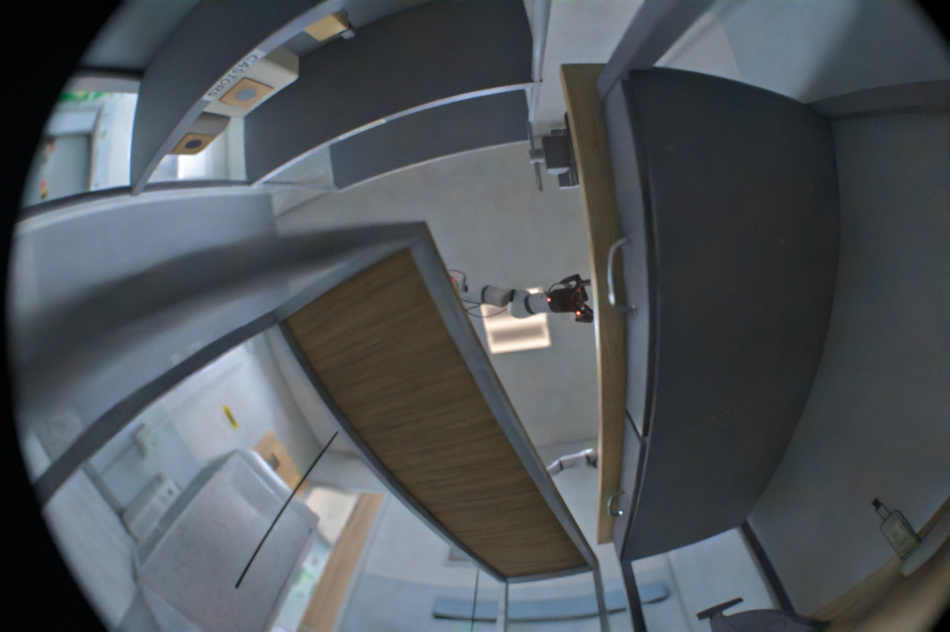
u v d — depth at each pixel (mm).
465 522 621
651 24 171
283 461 2342
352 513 2262
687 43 620
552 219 2204
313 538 968
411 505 566
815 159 290
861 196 280
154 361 606
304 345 444
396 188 2105
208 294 73
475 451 519
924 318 164
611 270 454
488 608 1365
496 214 2194
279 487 967
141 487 601
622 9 488
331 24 236
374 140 1005
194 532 414
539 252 2302
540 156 511
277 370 2739
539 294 895
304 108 506
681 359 436
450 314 393
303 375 439
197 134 263
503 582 749
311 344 443
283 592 610
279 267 120
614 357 588
